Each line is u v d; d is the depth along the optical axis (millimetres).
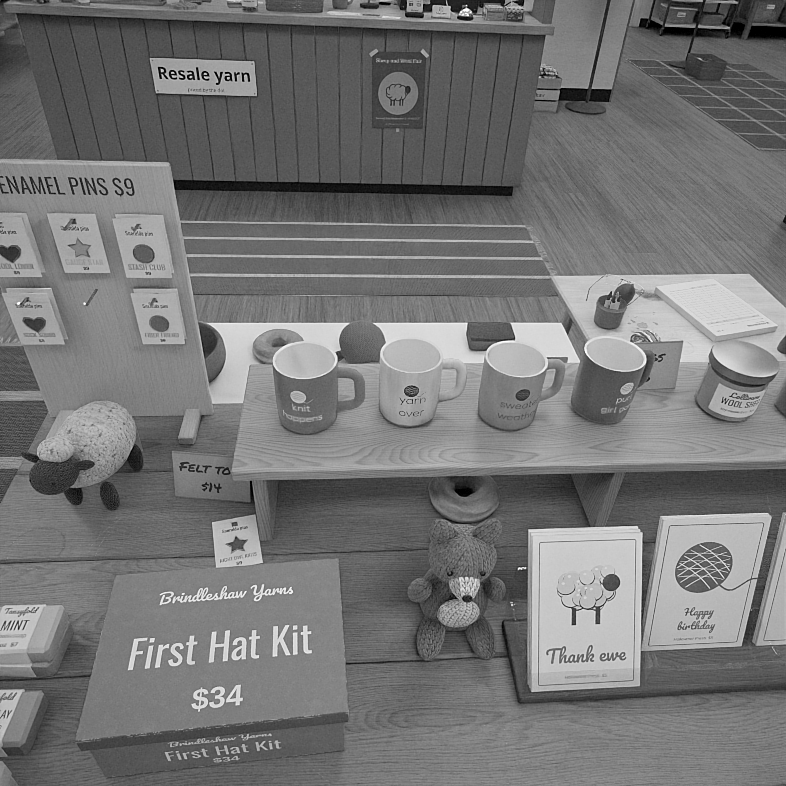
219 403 1108
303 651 664
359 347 1227
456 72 3409
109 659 647
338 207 3654
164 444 1024
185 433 1023
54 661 723
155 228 840
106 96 3354
